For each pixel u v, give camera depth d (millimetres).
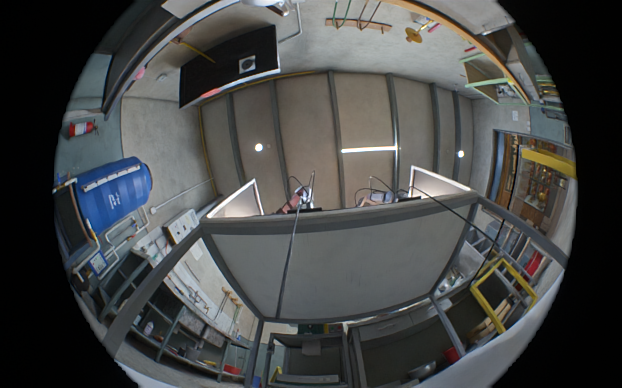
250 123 2263
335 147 2439
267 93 2087
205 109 2094
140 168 691
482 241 1147
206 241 478
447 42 568
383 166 2551
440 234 525
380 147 2392
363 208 479
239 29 631
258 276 587
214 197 2591
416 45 868
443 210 439
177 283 1206
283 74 1834
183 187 1754
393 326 681
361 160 2516
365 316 722
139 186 680
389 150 2445
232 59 1039
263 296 656
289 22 703
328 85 2060
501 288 441
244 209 927
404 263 575
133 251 627
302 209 525
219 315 1697
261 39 865
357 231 496
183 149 1743
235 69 1126
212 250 495
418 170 1008
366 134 2355
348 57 1441
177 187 1621
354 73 1966
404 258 561
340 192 2669
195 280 1587
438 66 1152
